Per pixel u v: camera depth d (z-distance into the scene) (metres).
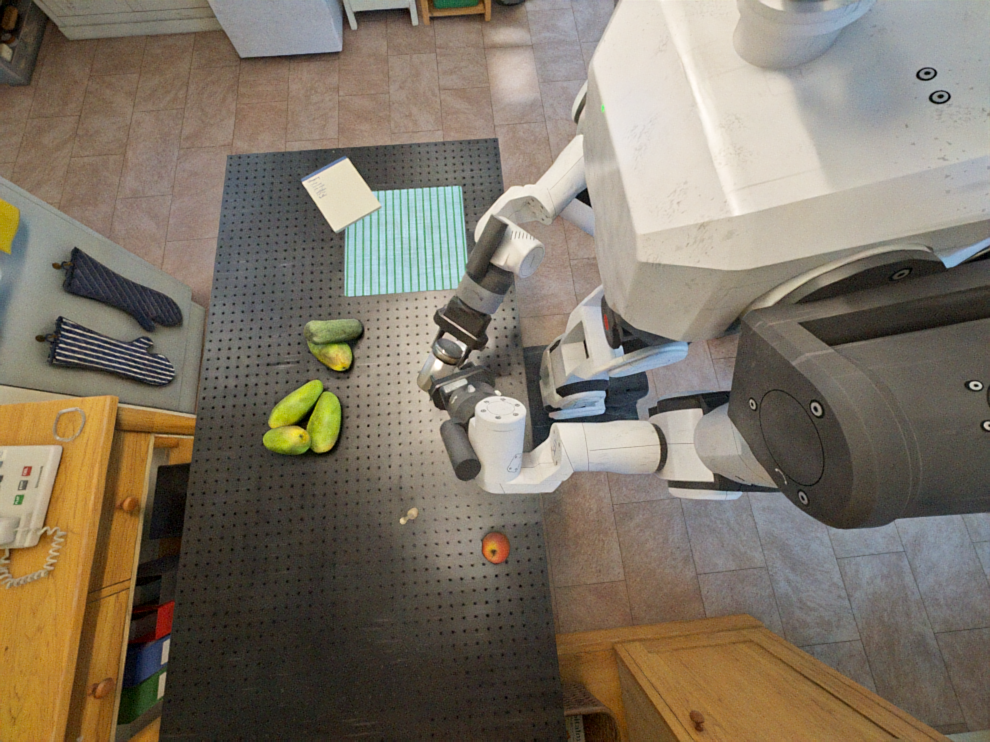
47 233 1.048
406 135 1.901
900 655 1.313
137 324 1.305
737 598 1.359
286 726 0.673
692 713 0.853
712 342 1.614
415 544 0.752
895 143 0.164
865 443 0.141
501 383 0.838
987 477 0.134
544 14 2.125
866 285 0.186
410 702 0.683
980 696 1.282
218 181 1.826
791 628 1.334
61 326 1.032
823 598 1.359
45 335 0.998
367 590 0.730
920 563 1.390
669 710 0.910
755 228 0.177
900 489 0.139
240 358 0.852
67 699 0.637
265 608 0.722
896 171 0.161
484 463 0.436
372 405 0.825
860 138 0.168
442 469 0.789
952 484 0.138
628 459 0.429
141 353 1.268
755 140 0.181
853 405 0.144
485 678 0.692
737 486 0.360
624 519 1.428
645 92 0.224
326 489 0.779
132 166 1.848
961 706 1.275
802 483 0.182
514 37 2.078
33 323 0.994
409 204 0.959
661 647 1.192
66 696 0.636
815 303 0.192
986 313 0.174
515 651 0.704
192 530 0.758
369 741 0.671
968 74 0.162
